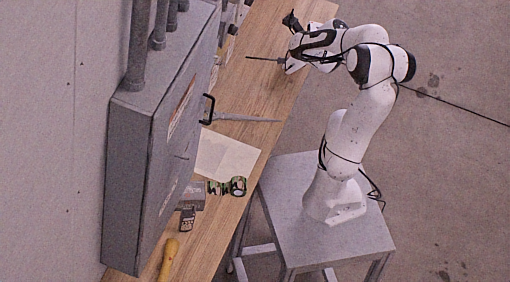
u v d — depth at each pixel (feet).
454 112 15.959
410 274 13.986
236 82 11.941
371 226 11.482
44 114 6.560
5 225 6.613
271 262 13.891
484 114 16.000
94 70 7.278
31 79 6.083
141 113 7.889
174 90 8.101
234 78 11.977
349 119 10.321
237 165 11.184
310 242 11.265
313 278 13.796
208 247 10.485
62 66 6.555
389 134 15.537
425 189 14.944
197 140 10.033
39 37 5.950
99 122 7.925
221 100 11.745
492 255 14.318
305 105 15.728
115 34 7.453
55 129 6.903
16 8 5.443
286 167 11.886
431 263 14.134
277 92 11.910
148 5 7.321
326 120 15.582
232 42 11.633
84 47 6.854
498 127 15.859
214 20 8.615
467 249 14.342
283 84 11.998
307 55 10.995
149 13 7.408
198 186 10.710
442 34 17.036
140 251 9.339
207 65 9.069
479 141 15.636
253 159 11.258
